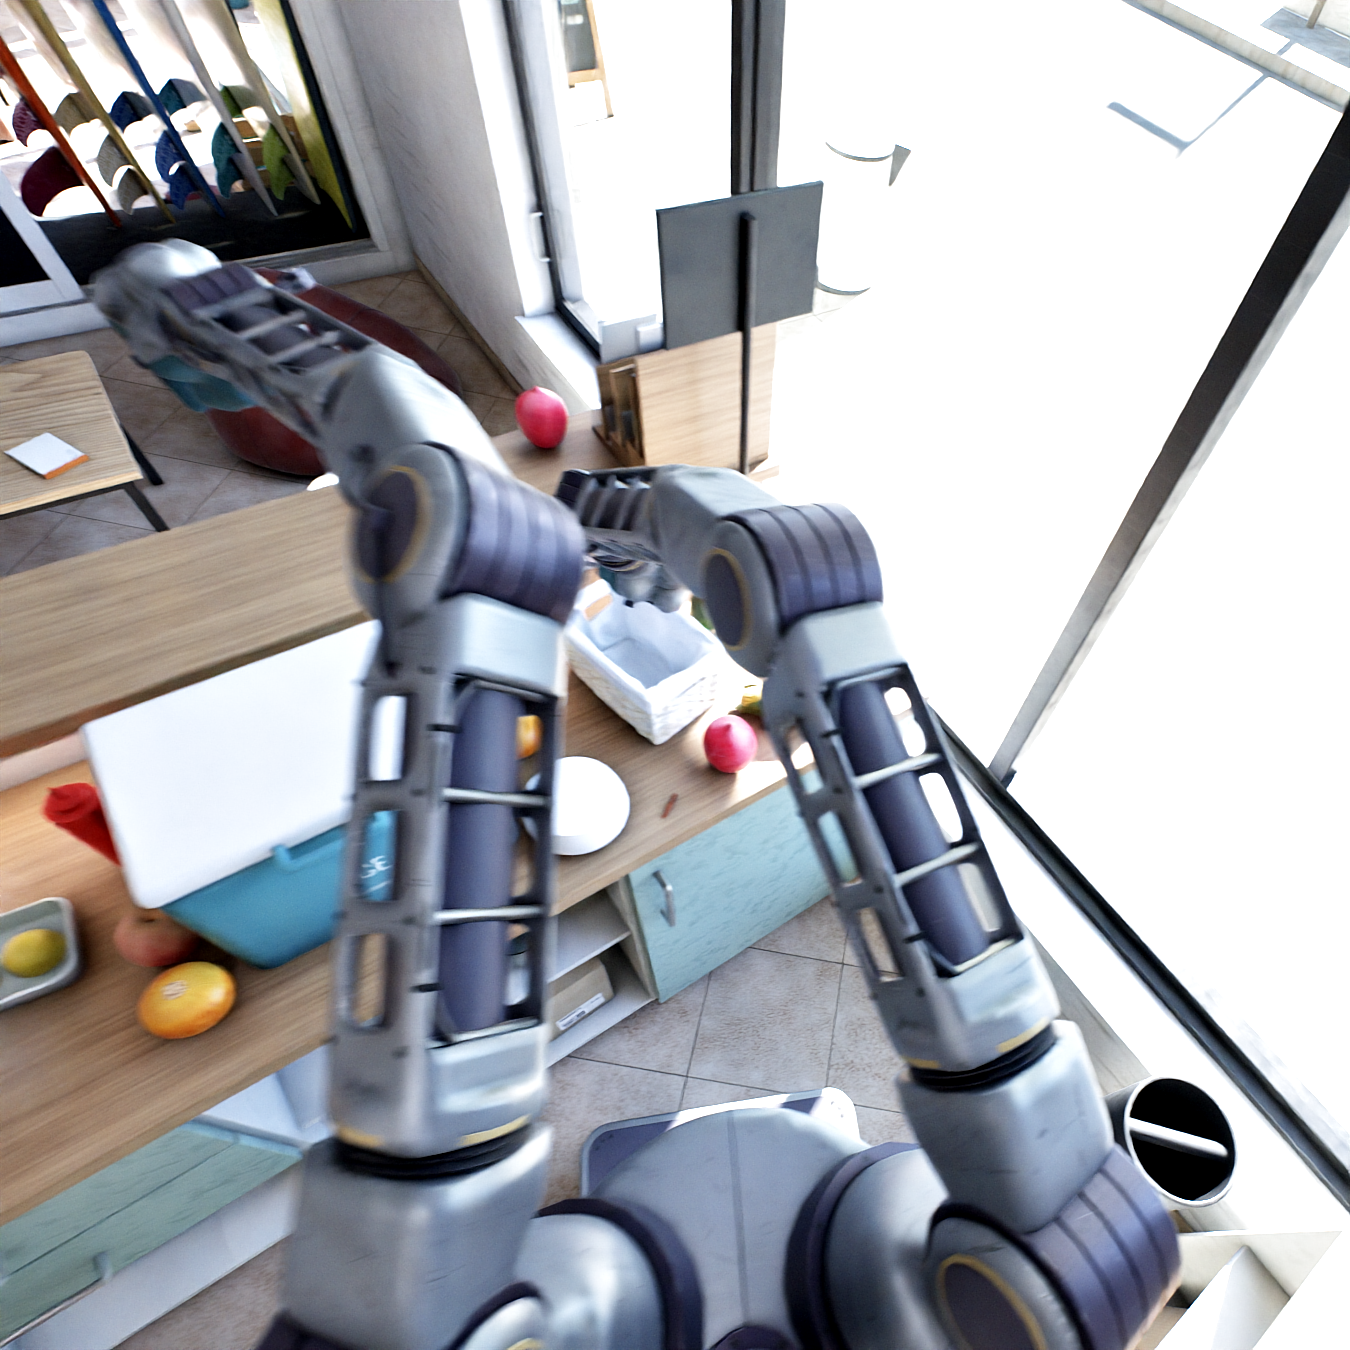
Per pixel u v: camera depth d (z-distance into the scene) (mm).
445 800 425
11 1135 871
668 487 601
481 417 2965
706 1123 686
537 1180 454
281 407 616
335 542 1193
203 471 2632
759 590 495
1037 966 500
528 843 1135
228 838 829
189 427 2732
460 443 498
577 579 492
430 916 405
